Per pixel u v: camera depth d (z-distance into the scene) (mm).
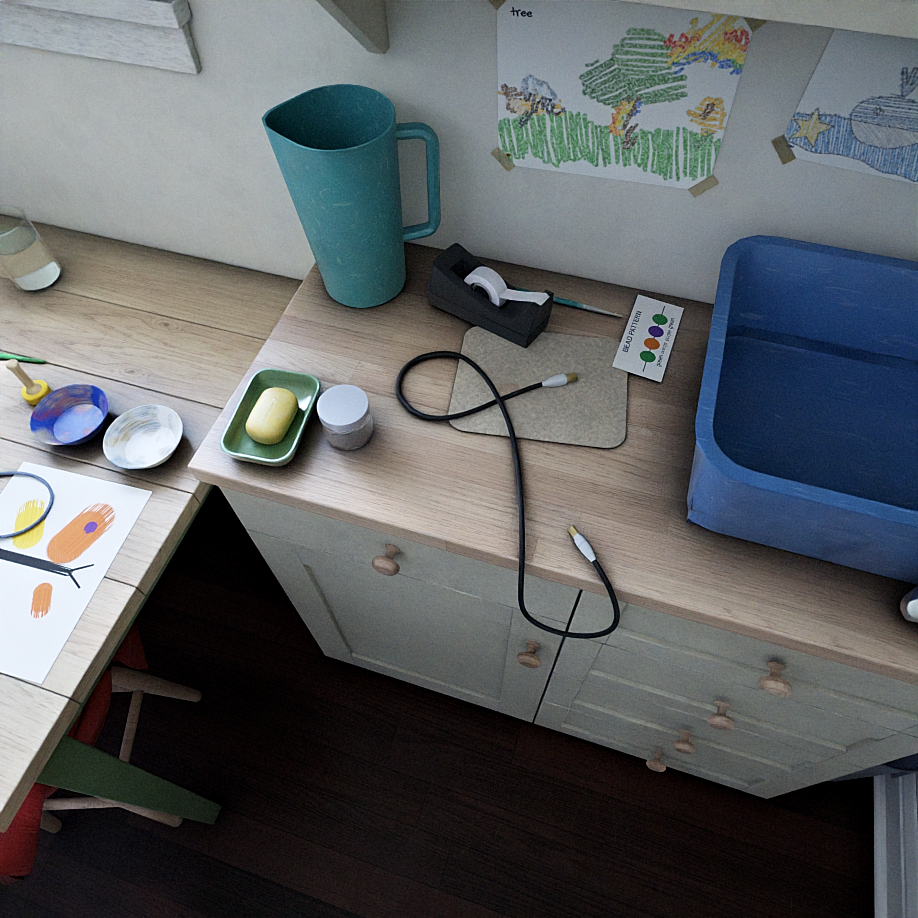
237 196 972
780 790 1174
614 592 671
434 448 753
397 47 722
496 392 775
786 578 664
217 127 882
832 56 605
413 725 1413
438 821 1317
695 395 787
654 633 797
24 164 1056
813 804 1322
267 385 797
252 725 1418
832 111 642
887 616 642
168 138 923
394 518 707
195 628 1533
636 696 990
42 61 882
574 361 813
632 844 1291
